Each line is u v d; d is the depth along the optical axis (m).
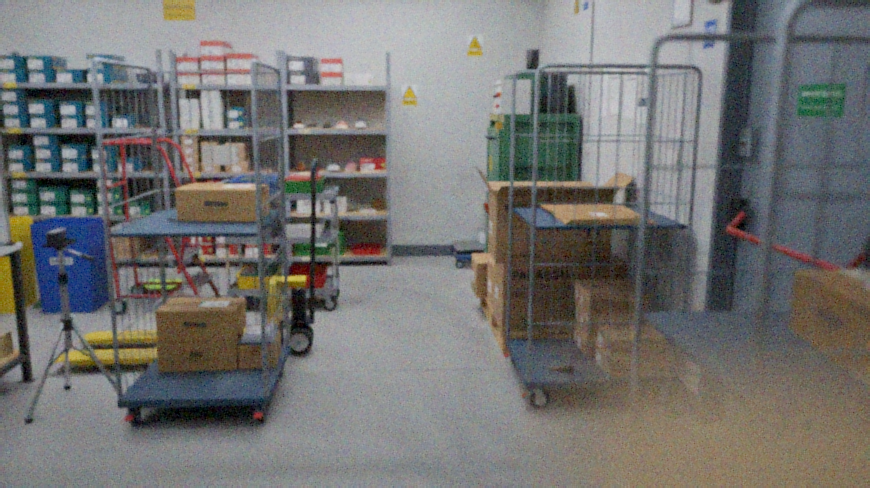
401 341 4.808
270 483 2.998
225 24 6.996
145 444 3.335
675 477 0.090
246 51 7.054
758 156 3.183
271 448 3.303
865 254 2.382
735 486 0.087
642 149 4.392
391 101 7.227
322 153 7.279
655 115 4.060
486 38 7.172
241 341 3.823
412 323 5.205
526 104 5.644
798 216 2.873
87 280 5.367
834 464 0.093
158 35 6.977
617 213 3.808
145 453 3.249
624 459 0.096
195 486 2.971
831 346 1.714
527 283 4.489
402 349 4.650
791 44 1.297
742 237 3.089
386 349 4.649
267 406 3.762
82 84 6.548
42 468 3.111
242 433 3.452
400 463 3.172
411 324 5.181
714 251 3.405
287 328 4.189
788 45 1.295
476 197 7.457
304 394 3.920
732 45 3.234
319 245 6.995
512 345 4.239
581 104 5.794
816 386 0.119
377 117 7.247
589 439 0.112
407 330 5.043
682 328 1.931
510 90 5.617
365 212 7.053
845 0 1.287
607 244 4.487
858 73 2.499
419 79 7.205
